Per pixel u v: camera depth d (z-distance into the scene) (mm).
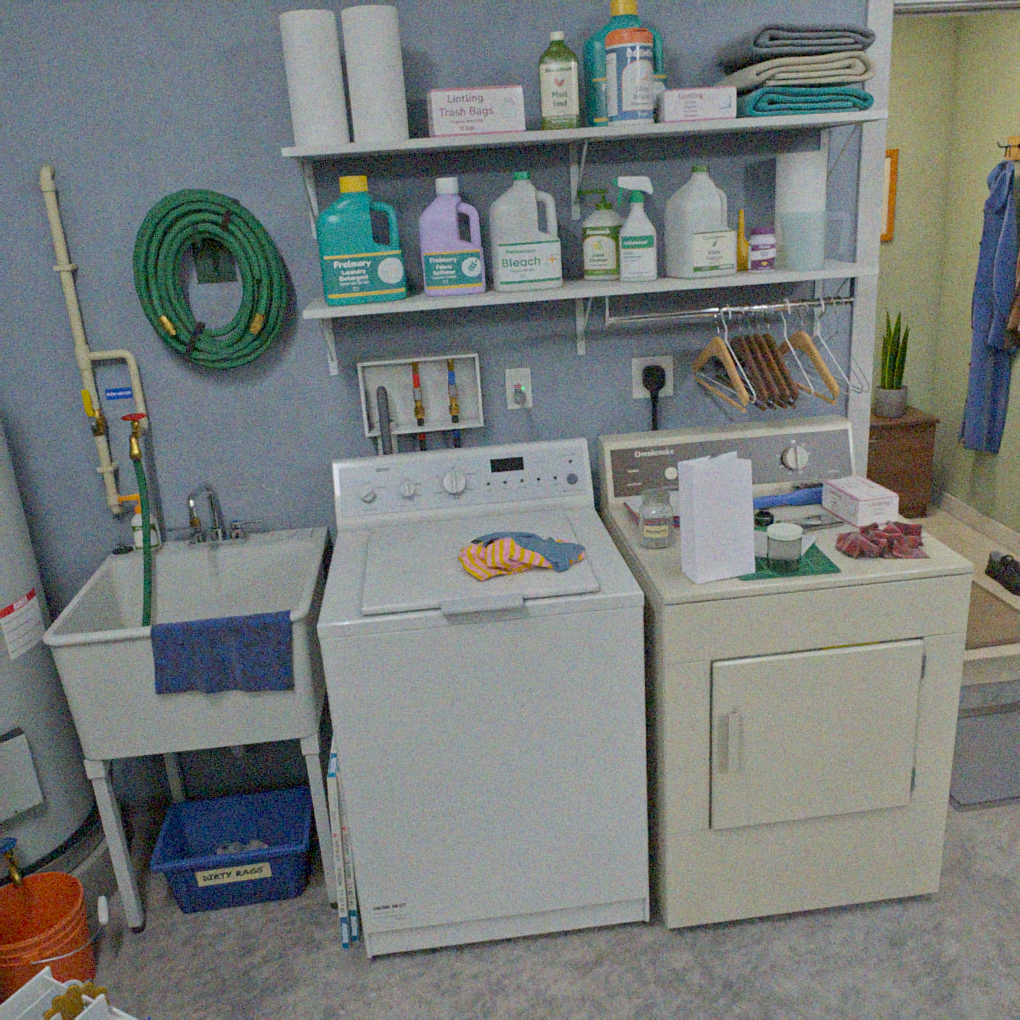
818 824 2160
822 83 2159
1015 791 2647
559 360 2560
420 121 2328
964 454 4331
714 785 2079
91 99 2234
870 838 2190
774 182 2467
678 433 2487
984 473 4186
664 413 2640
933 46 4050
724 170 2444
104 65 2214
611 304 2525
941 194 4261
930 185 4243
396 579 2044
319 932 2319
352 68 2049
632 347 2570
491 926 2208
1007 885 2319
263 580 2545
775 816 2122
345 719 1977
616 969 2152
